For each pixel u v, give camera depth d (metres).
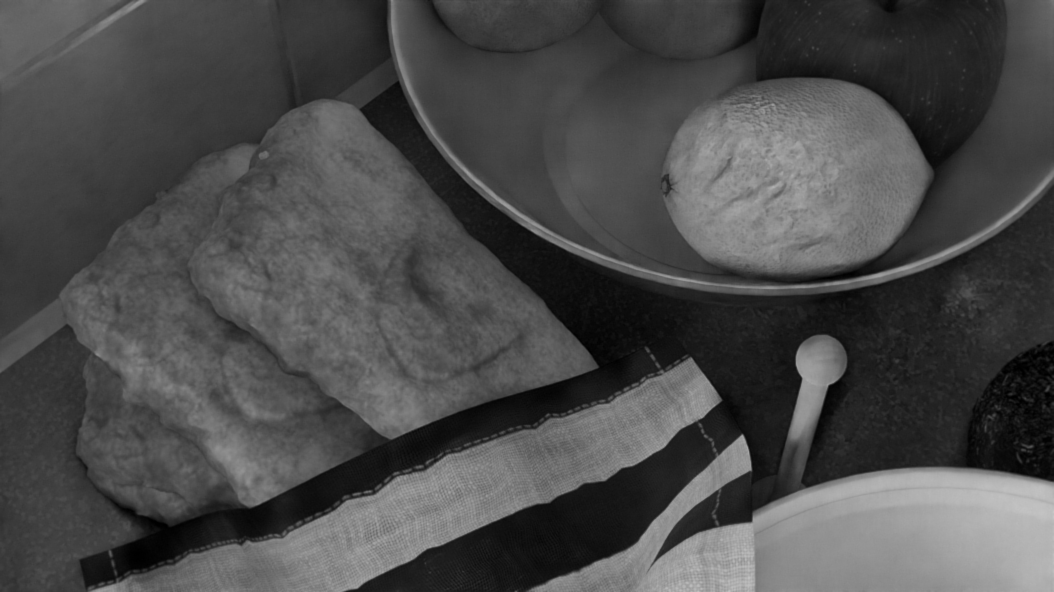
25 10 0.422
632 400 0.439
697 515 0.385
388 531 0.399
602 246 0.508
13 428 0.488
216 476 0.433
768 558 0.385
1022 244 0.524
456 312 0.426
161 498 0.457
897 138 0.425
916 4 0.459
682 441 0.427
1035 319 0.508
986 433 0.449
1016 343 0.503
